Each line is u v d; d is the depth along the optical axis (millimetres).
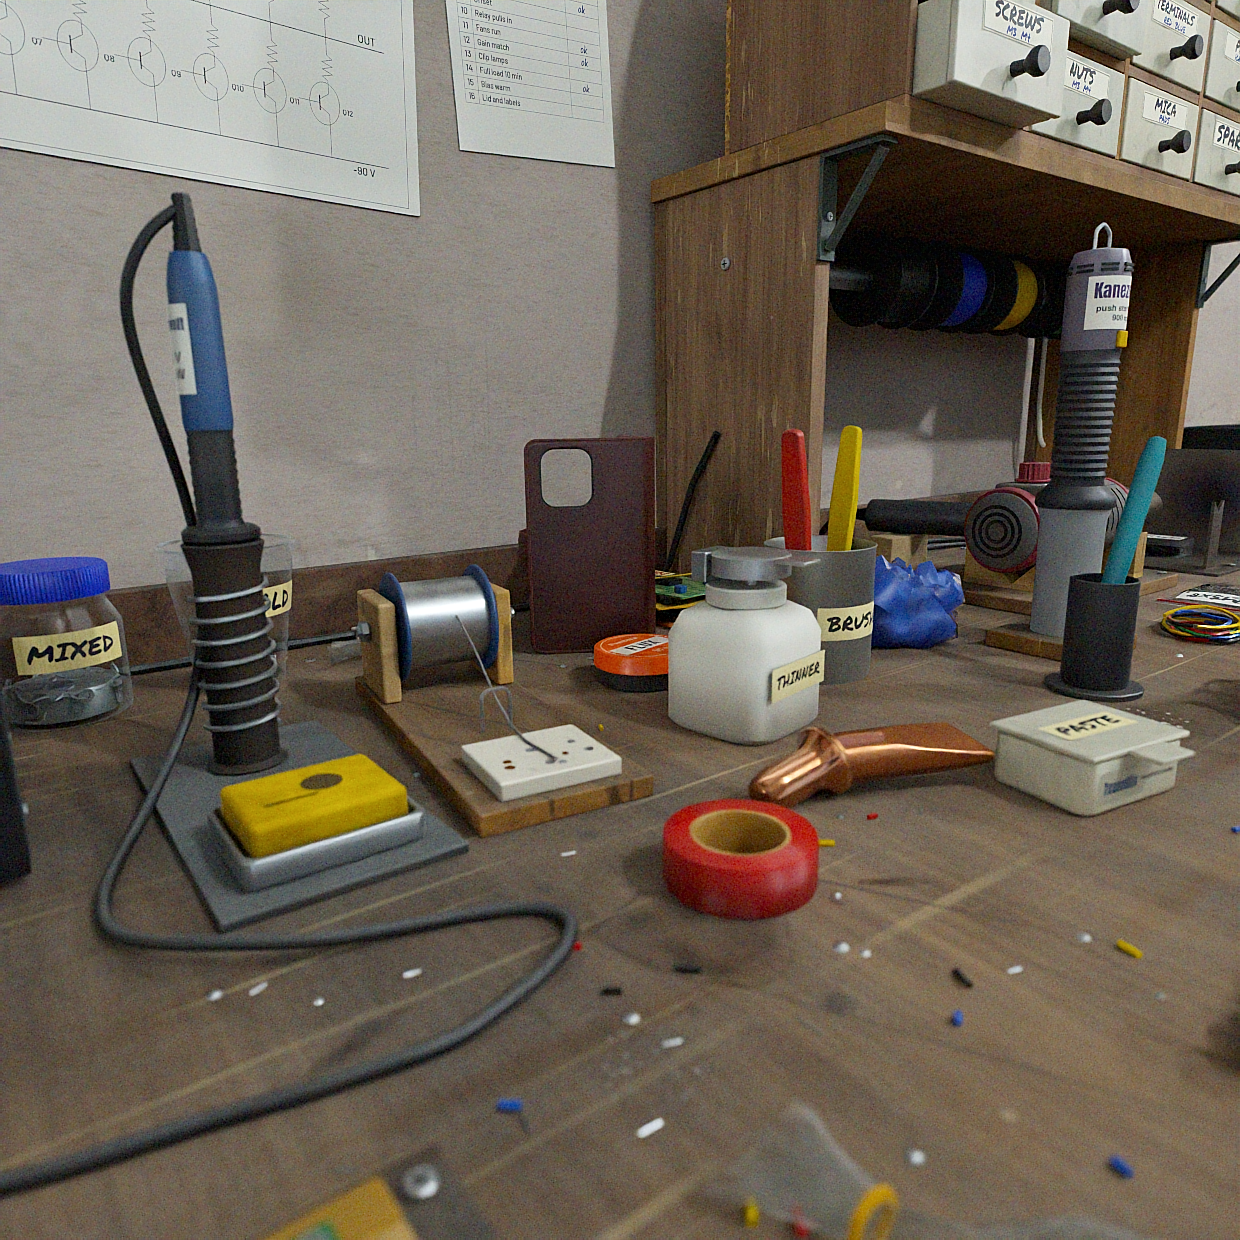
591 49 766
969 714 506
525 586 791
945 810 386
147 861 353
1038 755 391
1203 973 274
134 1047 249
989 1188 200
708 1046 245
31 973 283
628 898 320
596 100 777
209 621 408
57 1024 259
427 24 682
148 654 617
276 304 652
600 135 786
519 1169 207
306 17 630
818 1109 223
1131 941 291
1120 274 568
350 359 691
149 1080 237
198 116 601
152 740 485
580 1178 204
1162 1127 216
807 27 679
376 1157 211
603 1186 202
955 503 840
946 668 595
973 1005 261
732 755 451
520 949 291
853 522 590
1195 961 280
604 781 396
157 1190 203
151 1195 202
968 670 590
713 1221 193
